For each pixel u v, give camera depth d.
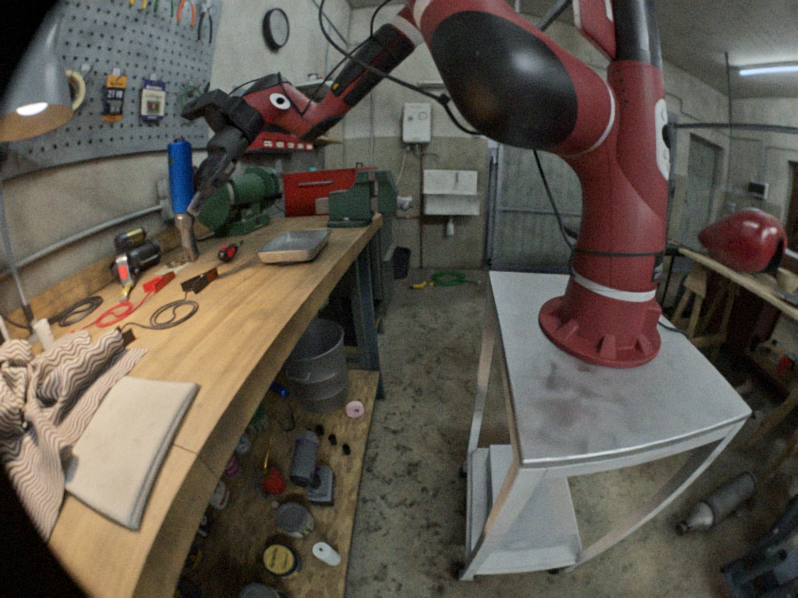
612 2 0.209
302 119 0.474
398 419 1.220
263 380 0.257
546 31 2.071
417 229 2.884
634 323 0.326
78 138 0.206
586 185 0.347
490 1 0.183
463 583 0.532
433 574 0.563
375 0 1.795
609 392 0.277
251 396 0.229
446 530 0.724
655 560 0.462
